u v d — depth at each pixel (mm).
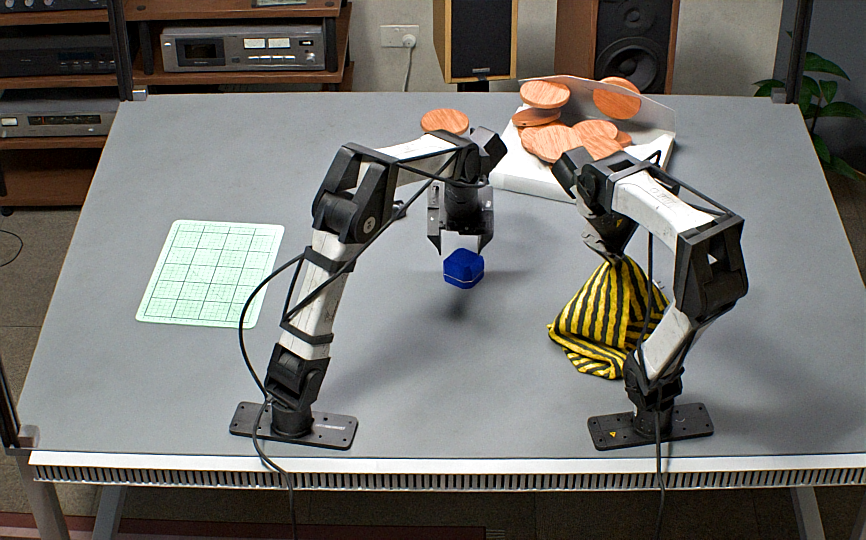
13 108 3703
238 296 2460
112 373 2307
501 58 3208
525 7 4024
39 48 3548
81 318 2418
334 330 2392
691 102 2969
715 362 2320
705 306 1882
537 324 2401
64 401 2252
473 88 3307
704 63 4129
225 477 2155
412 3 4023
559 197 2676
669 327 2007
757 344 2354
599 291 2293
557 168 2137
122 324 2406
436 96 2986
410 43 4072
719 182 2733
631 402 2248
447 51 3180
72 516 3009
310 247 2103
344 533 2981
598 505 3045
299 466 2146
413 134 2869
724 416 2219
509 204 2676
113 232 2615
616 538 2968
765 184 2728
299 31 3522
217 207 2675
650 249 2047
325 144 2843
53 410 2235
